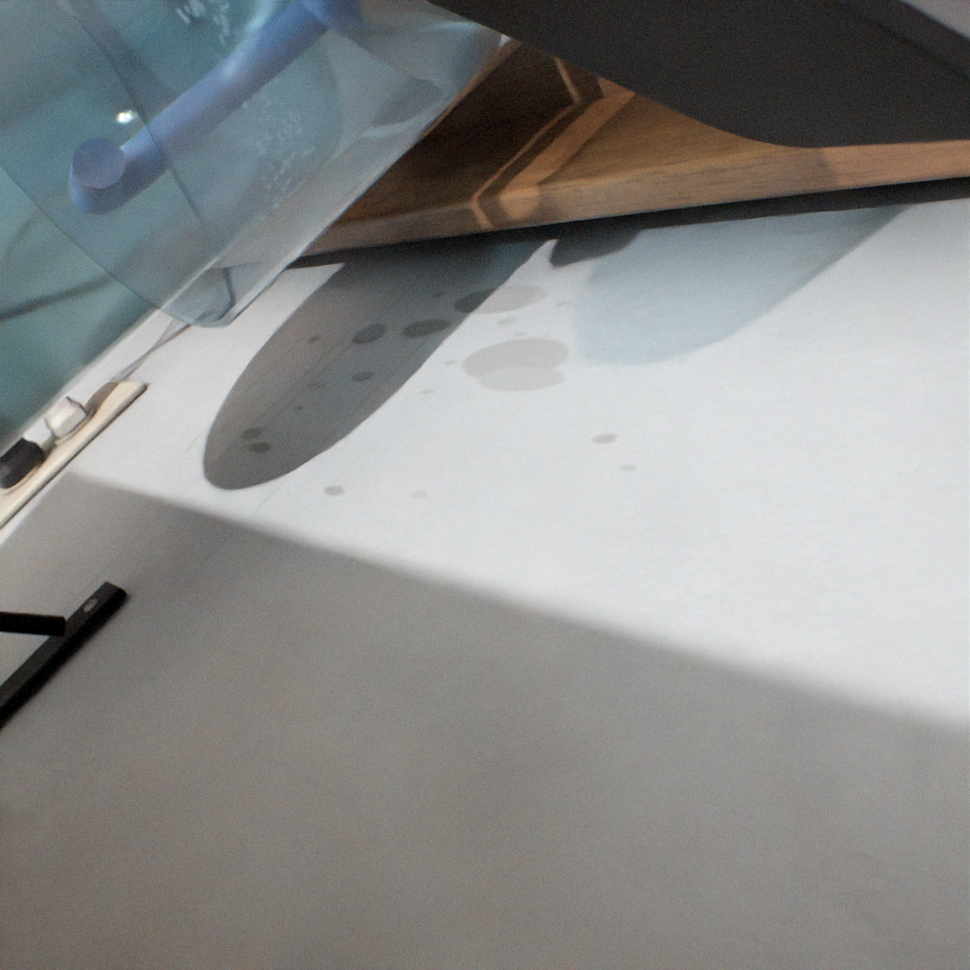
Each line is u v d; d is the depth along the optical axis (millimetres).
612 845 301
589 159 524
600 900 291
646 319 488
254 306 828
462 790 349
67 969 397
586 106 579
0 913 448
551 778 331
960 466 325
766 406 398
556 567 401
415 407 556
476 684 381
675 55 77
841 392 379
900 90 73
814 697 297
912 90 72
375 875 344
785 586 332
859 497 340
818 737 288
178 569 581
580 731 338
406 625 429
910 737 272
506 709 364
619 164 500
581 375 486
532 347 530
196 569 569
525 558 416
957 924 233
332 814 376
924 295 390
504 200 559
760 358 420
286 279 830
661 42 75
